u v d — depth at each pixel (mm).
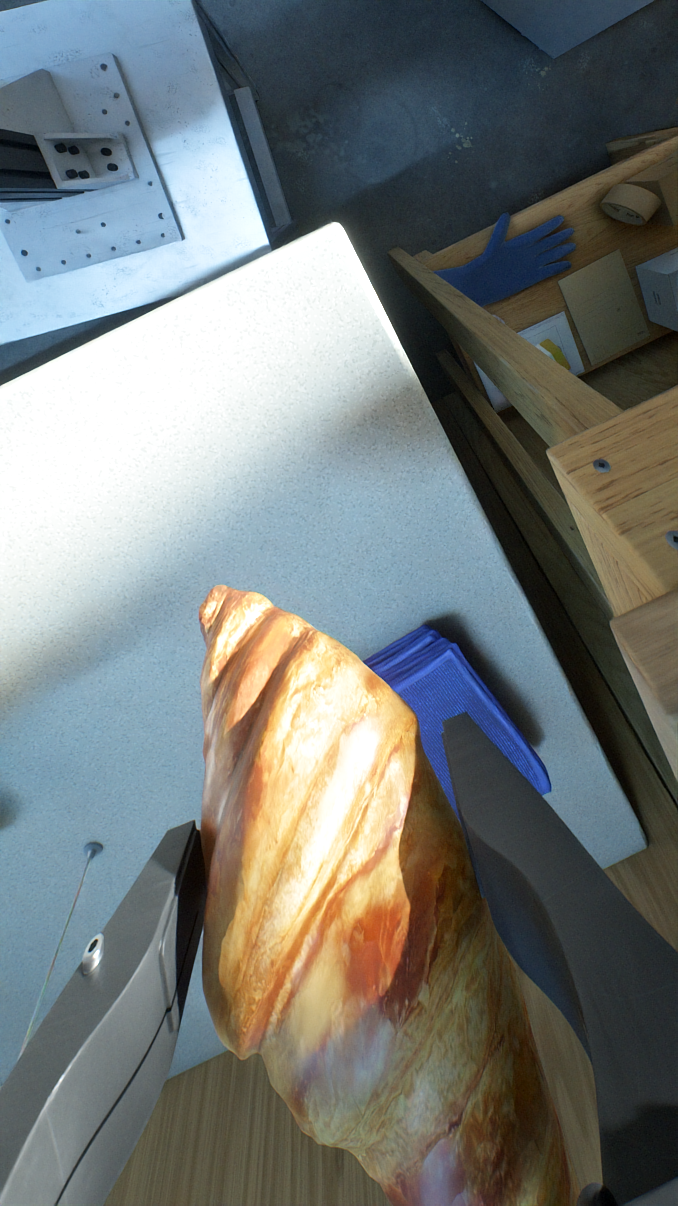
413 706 249
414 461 237
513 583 267
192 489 226
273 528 238
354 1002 69
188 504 228
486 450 853
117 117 429
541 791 274
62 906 291
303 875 77
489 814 79
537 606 556
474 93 927
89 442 213
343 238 204
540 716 299
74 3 411
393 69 897
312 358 216
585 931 62
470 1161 61
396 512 244
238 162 461
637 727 418
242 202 472
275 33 857
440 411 1043
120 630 242
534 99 944
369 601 257
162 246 473
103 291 478
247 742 97
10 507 217
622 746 411
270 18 850
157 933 78
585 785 323
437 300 550
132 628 243
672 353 865
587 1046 62
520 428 866
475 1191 59
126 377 208
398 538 249
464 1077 65
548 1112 65
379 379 223
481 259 753
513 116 948
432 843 85
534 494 566
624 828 341
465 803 82
